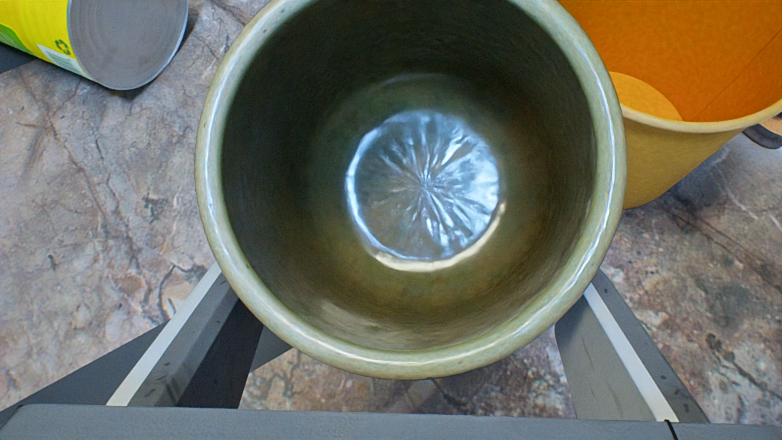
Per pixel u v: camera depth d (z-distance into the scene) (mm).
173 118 293
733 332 238
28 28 254
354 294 152
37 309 251
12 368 240
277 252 129
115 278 256
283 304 109
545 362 235
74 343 244
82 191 276
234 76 110
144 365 91
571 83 108
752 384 229
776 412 225
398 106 171
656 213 263
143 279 255
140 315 248
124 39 273
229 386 111
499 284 153
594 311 108
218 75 110
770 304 243
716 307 243
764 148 276
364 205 173
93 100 299
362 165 173
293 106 141
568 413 226
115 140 288
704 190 267
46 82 305
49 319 249
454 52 150
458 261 168
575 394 119
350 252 169
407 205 171
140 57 289
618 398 95
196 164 110
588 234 100
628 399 91
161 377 88
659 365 92
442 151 170
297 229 152
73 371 239
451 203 169
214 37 316
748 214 261
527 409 227
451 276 167
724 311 242
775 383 229
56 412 67
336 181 173
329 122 167
